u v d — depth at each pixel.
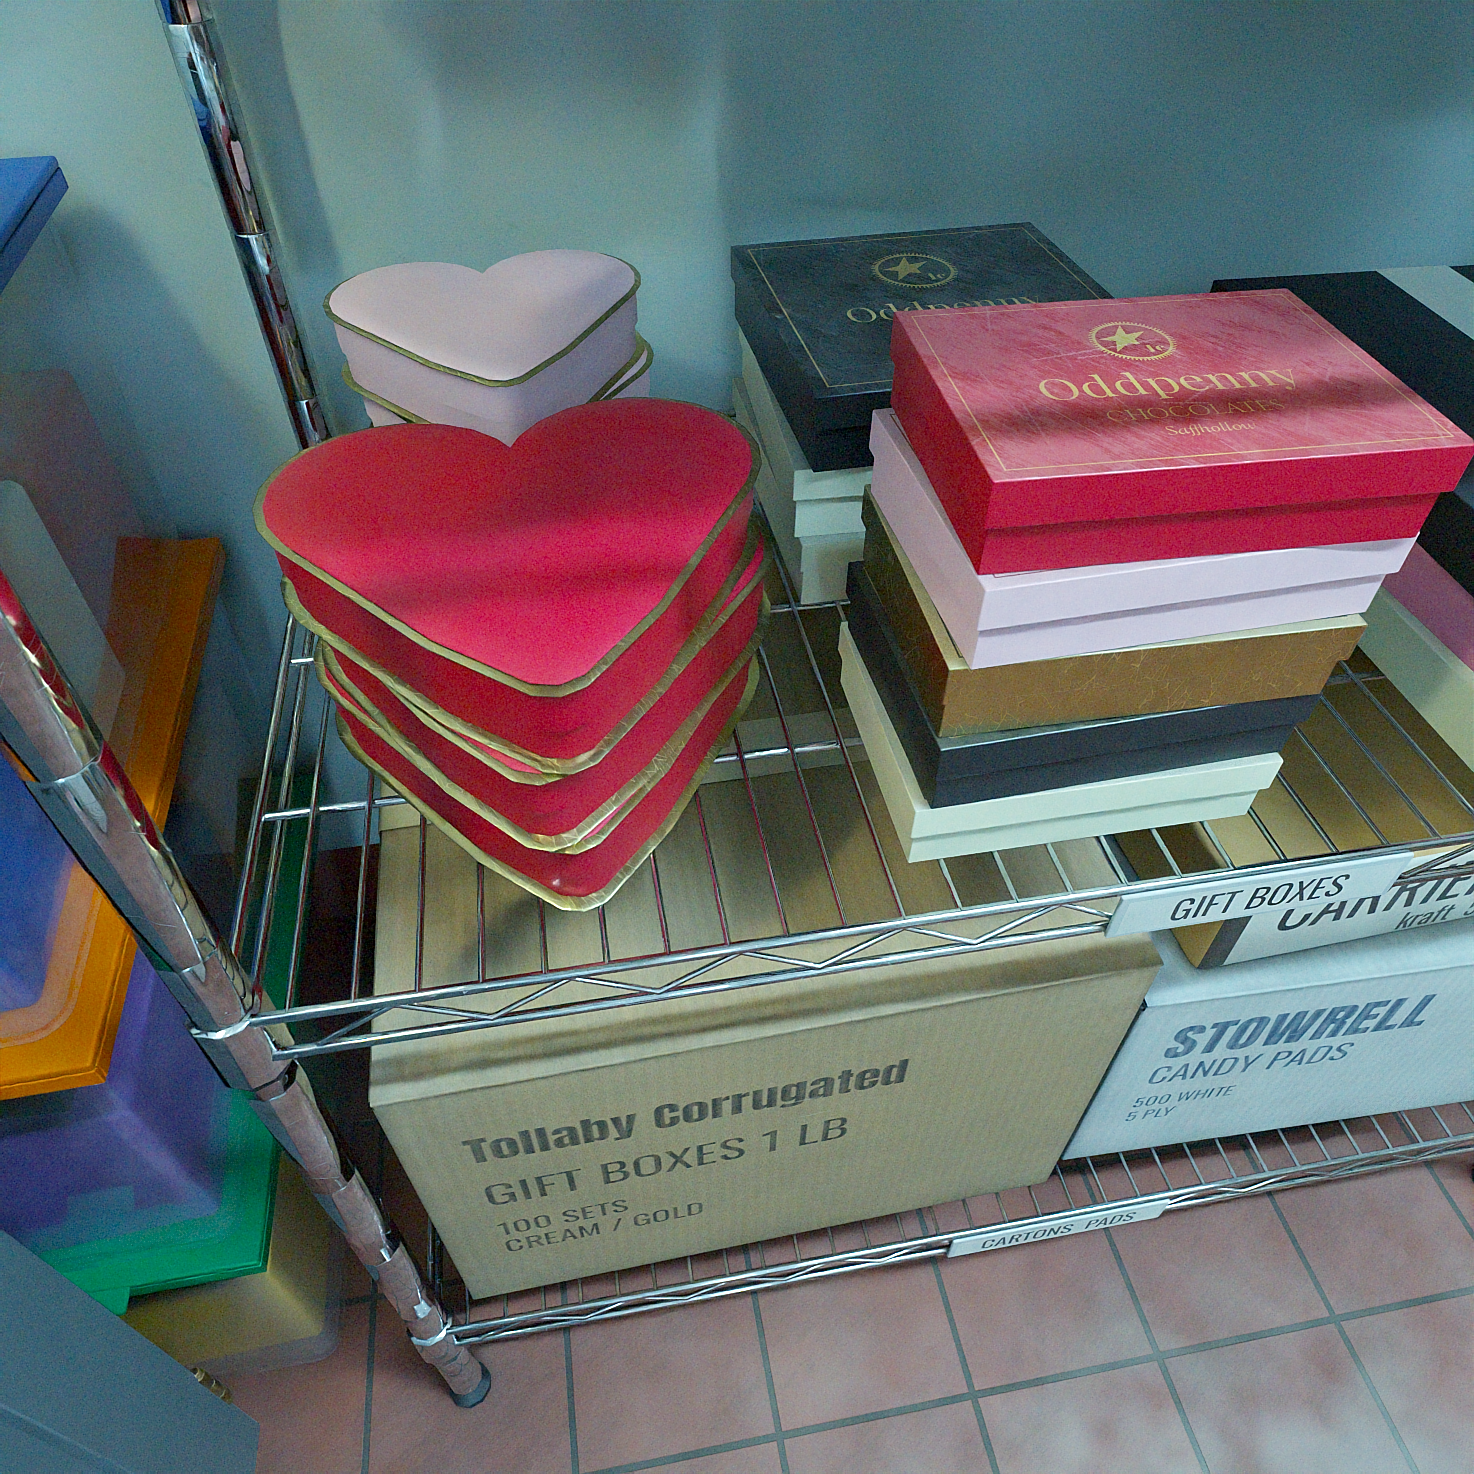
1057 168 0.701
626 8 0.597
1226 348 0.393
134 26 0.564
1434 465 0.349
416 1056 0.518
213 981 0.388
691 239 0.692
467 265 0.679
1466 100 0.718
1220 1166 0.936
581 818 0.420
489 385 0.511
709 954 0.432
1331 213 0.758
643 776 0.440
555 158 0.644
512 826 0.421
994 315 0.412
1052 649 0.382
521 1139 0.556
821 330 0.548
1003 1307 0.855
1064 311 0.415
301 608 0.450
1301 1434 0.794
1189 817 0.477
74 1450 0.494
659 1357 0.829
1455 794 0.494
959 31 0.634
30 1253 0.472
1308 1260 0.881
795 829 0.619
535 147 0.638
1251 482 0.343
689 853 0.606
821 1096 0.591
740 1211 0.688
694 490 0.441
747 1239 0.727
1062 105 0.674
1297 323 0.408
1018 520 0.341
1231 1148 0.947
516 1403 0.807
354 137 0.618
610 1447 0.787
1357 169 0.738
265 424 0.729
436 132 0.623
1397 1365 0.827
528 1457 0.782
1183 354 0.389
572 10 0.593
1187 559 0.365
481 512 0.429
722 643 0.466
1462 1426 0.798
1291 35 0.669
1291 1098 0.751
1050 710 0.409
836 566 0.573
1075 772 0.438
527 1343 0.835
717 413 0.491
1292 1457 0.784
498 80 0.610
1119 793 0.451
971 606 0.366
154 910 0.353
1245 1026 0.659
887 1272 0.873
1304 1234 0.895
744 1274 0.722
